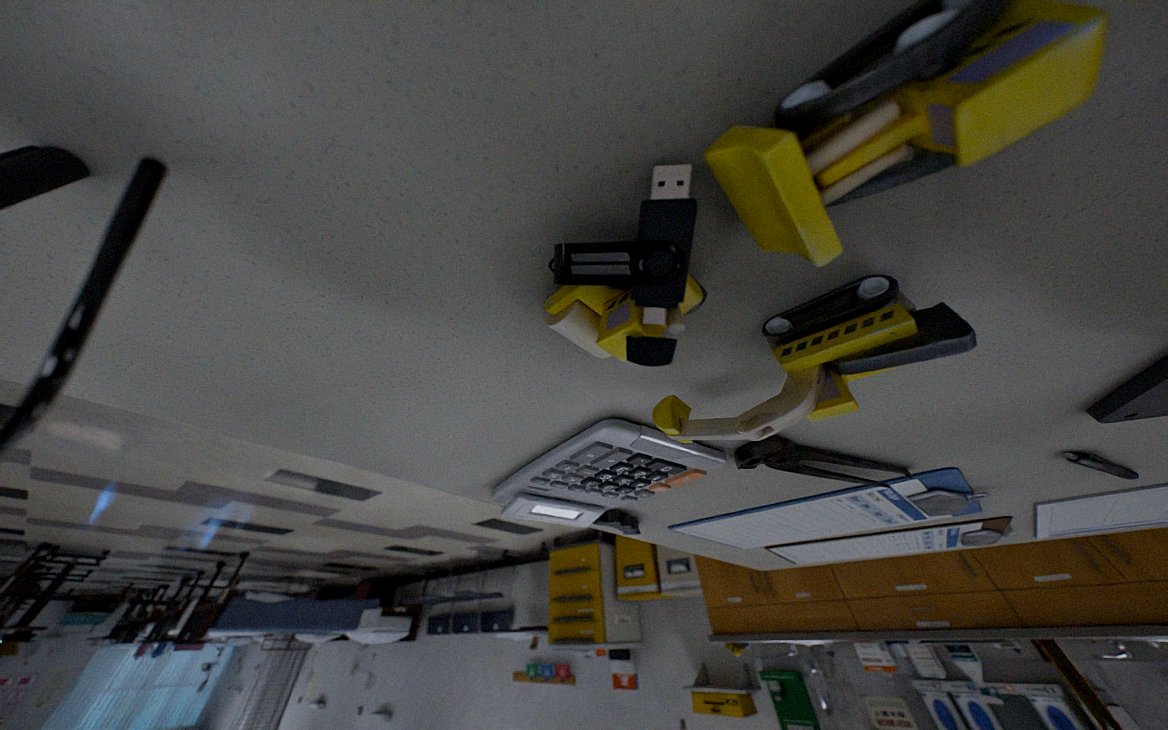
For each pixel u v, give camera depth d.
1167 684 1.561
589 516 0.386
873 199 0.131
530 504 0.352
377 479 2.224
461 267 0.152
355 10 0.090
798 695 2.241
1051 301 0.172
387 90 0.103
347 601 4.261
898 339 0.146
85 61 0.097
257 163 0.118
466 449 0.295
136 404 0.234
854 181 0.103
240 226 0.136
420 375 0.213
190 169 0.119
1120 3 0.091
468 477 0.346
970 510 0.452
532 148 0.116
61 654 6.433
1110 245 0.148
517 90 0.103
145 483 2.224
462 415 0.251
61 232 0.137
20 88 0.101
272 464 2.018
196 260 0.147
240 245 0.142
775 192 0.101
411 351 0.195
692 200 0.115
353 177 0.122
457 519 2.972
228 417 0.249
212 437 1.748
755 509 0.438
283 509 2.688
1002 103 0.076
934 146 0.094
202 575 4.746
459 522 3.047
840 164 0.099
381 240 0.141
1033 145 0.117
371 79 0.101
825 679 2.207
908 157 0.119
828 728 2.097
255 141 0.113
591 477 0.318
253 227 0.136
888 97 0.093
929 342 0.138
